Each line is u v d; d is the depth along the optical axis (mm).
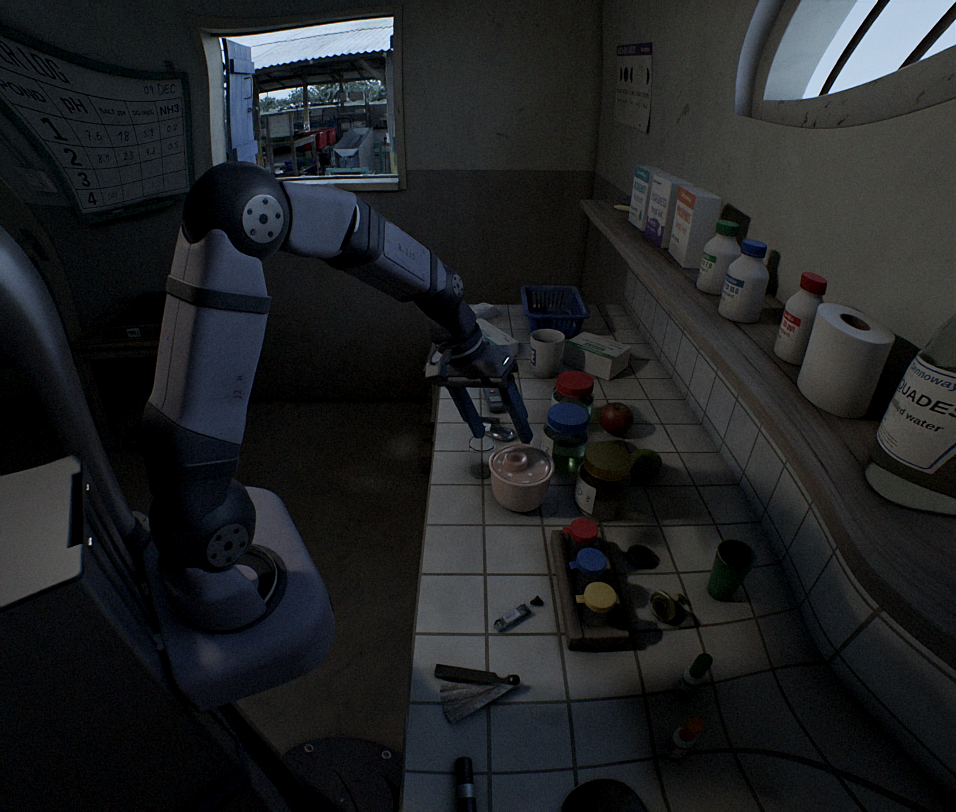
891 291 517
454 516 867
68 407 459
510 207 2186
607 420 1035
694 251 910
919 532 361
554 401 1054
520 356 1373
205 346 396
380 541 1904
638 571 769
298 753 1165
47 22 1792
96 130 1924
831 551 617
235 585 473
